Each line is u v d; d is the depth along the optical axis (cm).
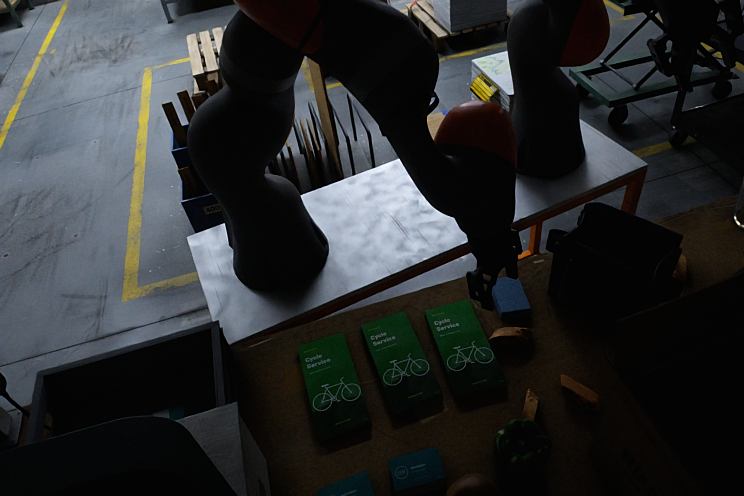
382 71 74.2
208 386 107.1
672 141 287.5
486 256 90.5
